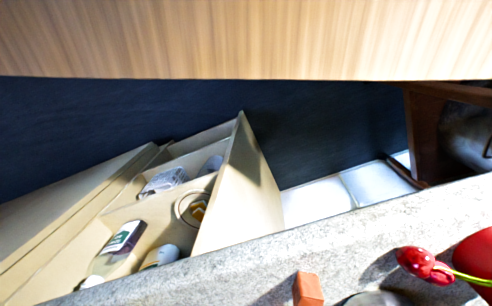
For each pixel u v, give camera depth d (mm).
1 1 219
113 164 901
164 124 1091
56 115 1082
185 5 214
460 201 186
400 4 210
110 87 1011
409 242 199
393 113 1038
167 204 574
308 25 220
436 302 239
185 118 1074
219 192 440
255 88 999
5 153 1189
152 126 1097
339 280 227
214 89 1005
